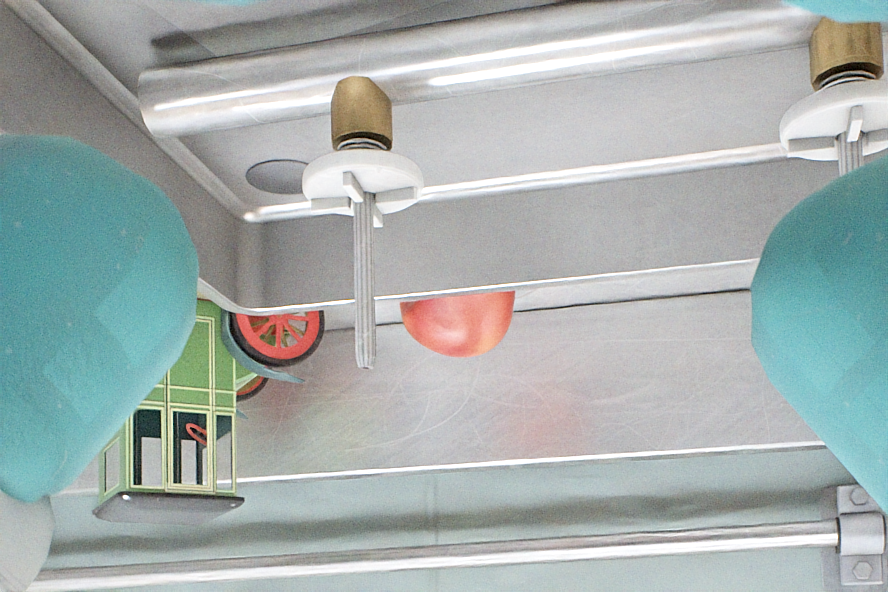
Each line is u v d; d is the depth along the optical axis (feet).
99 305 0.264
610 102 1.540
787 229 0.268
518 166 1.730
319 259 1.853
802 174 1.679
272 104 1.340
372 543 2.675
